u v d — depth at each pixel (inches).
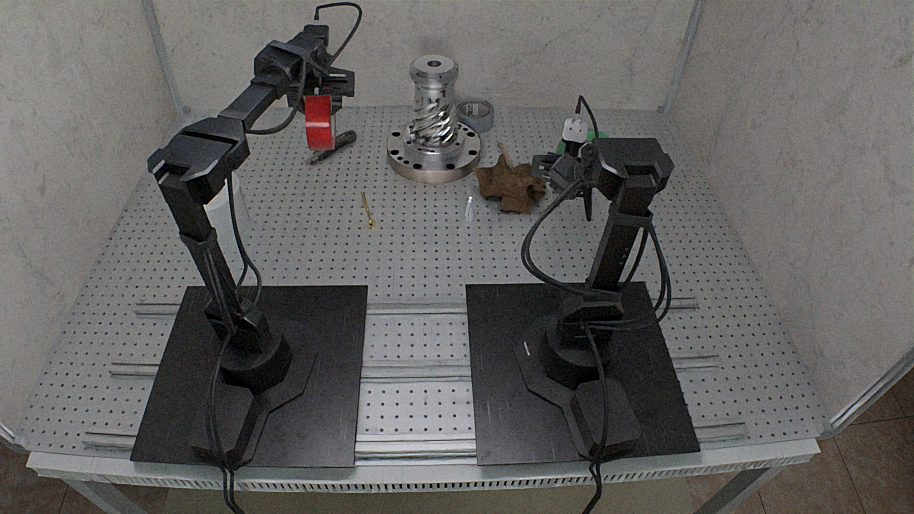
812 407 37.88
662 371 38.36
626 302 42.75
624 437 32.52
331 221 50.07
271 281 44.78
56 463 32.63
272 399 35.34
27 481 63.56
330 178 54.42
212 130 27.17
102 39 45.29
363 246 47.99
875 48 31.96
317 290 42.49
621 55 60.63
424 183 54.34
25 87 35.27
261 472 33.66
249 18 55.24
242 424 32.12
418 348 40.82
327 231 49.14
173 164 25.10
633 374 38.14
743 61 48.62
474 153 56.20
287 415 34.97
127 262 45.71
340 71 38.76
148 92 54.87
